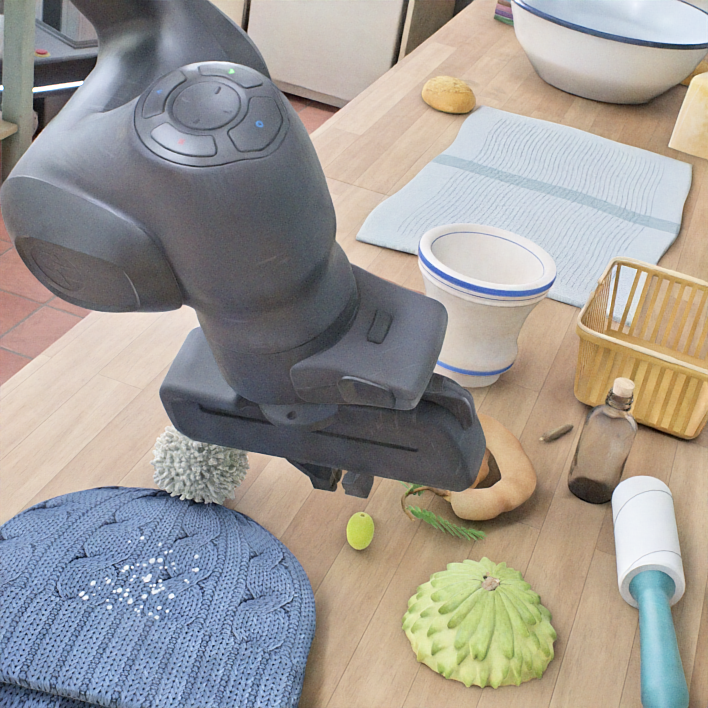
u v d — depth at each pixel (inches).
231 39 26.56
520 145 62.60
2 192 25.00
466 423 27.50
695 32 74.25
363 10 154.30
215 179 21.87
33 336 105.46
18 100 120.25
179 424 30.71
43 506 31.91
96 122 24.02
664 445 41.06
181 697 26.63
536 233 53.56
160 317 42.61
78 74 138.50
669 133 68.63
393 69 70.05
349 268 25.90
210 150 21.82
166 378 29.39
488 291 39.05
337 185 54.80
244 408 29.42
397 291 26.62
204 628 28.94
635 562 33.07
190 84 22.75
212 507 32.99
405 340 25.88
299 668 28.41
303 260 23.71
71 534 31.02
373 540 34.34
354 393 25.93
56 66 135.91
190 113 22.32
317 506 35.20
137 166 22.41
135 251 23.59
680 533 37.02
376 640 31.03
